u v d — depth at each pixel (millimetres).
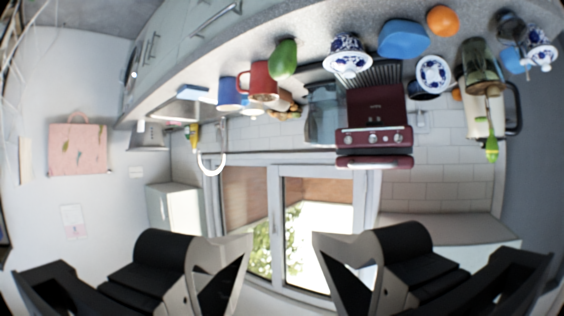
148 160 1530
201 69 476
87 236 919
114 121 1223
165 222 1227
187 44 535
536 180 339
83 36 785
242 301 1272
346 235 81
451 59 338
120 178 1277
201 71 489
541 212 287
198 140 1445
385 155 390
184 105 1156
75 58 781
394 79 443
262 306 1155
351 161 412
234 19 406
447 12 163
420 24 249
